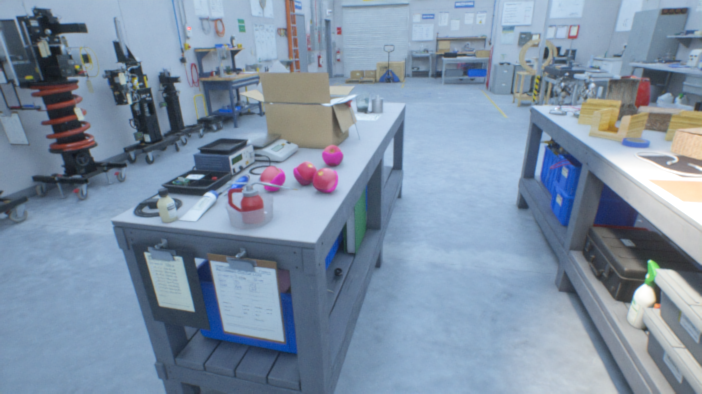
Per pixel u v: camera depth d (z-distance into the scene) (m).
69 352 1.809
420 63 14.337
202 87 6.369
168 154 5.024
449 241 2.717
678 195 1.263
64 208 3.421
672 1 6.865
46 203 3.540
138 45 4.933
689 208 1.172
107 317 2.036
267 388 1.328
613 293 1.649
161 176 4.193
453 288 2.207
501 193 3.527
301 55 11.065
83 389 1.612
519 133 5.689
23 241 2.855
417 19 13.764
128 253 1.235
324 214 1.189
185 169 4.408
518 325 1.913
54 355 1.793
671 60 6.313
